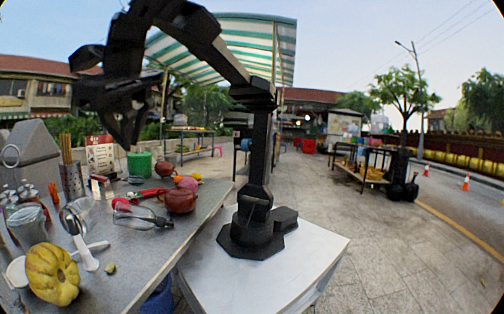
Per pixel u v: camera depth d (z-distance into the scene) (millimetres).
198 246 401
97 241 211
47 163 447
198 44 158
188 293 435
